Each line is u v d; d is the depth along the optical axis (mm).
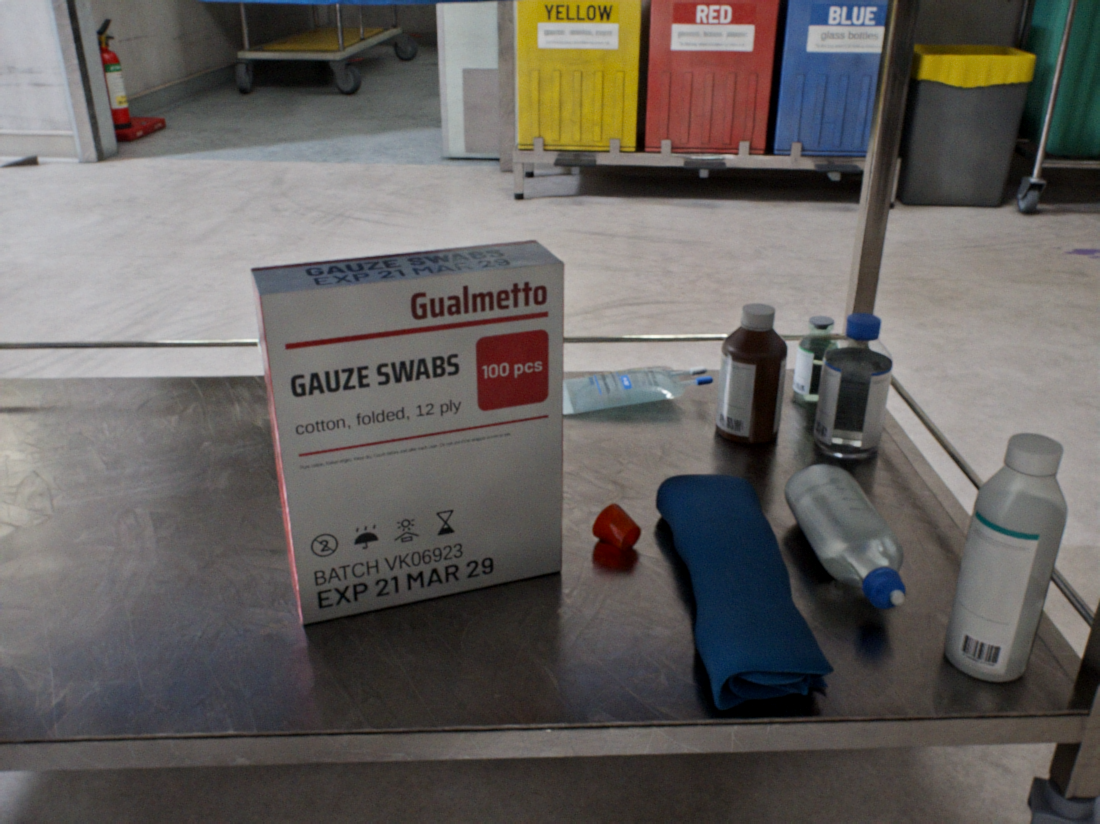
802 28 2978
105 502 1059
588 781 1060
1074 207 3217
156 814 1019
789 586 880
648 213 3127
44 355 2088
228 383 1333
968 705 790
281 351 766
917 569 957
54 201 3225
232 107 4856
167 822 1010
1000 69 3015
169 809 1024
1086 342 2180
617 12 2999
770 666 764
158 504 1056
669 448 1174
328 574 862
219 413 1252
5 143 3742
